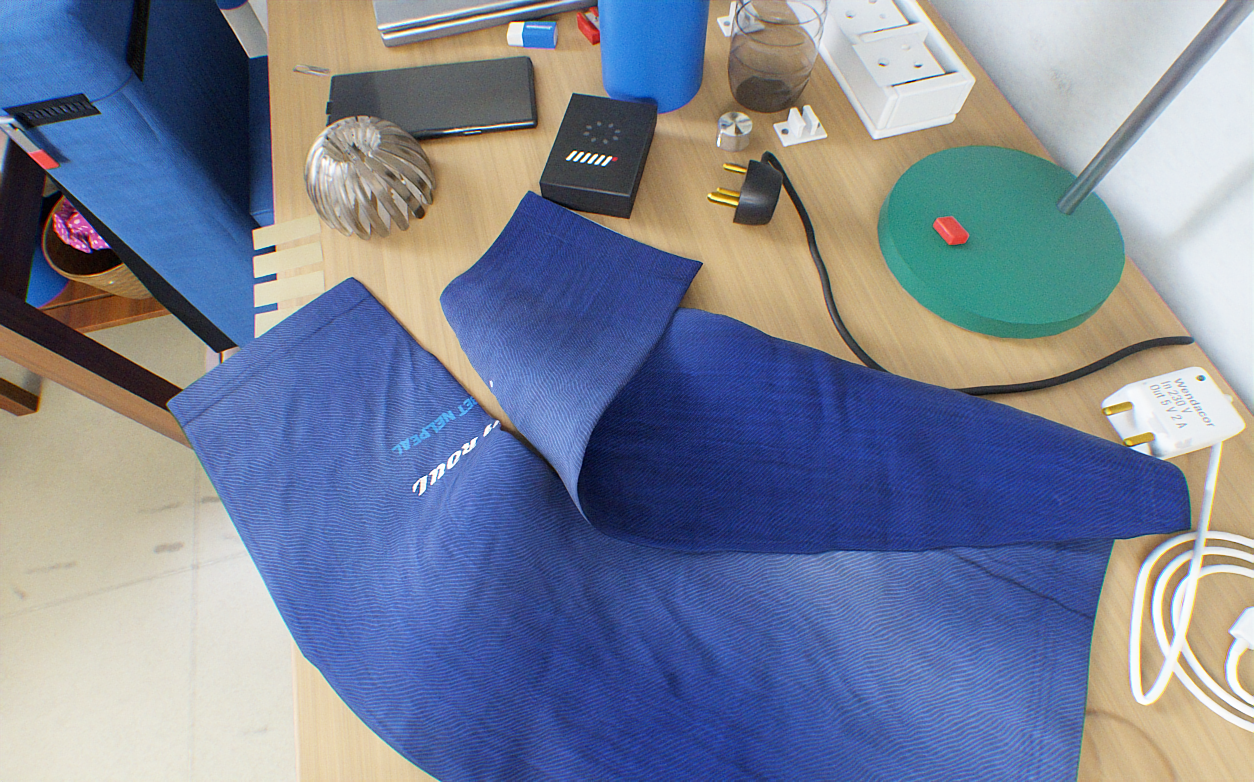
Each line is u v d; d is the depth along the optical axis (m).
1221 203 0.377
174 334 1.298
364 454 0.365
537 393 0.343
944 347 0.392
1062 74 0.458
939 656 0.312
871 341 0.395
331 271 0.426
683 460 0.359
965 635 0.316
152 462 1.177
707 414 0.367
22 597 1.074
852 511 0.342
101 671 1.021
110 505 1.142
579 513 0.338
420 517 0.337
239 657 1.026
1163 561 0.334
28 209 0.558
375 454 0.365
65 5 0.396
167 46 0.503
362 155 0.473
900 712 0.302
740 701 0.305
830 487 0.348
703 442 0.362
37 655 1.033
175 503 1.141
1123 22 0.407
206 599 1.067
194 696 1.002
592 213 0.444
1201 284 0.400
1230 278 0.383
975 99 0.487
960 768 0.291
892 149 0.466
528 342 0.370
